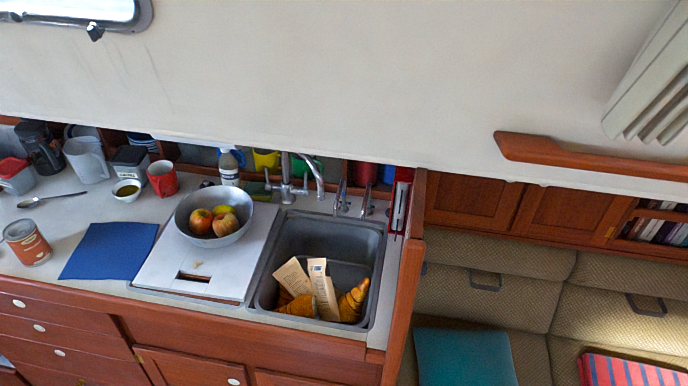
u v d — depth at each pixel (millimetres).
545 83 671
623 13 566
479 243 1433
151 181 1314
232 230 1171
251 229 1241
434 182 1305
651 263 1371
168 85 826
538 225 1339
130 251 1188
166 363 1241
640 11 560
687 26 449
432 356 1364
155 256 1164
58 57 821
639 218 1331
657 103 527
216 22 695
